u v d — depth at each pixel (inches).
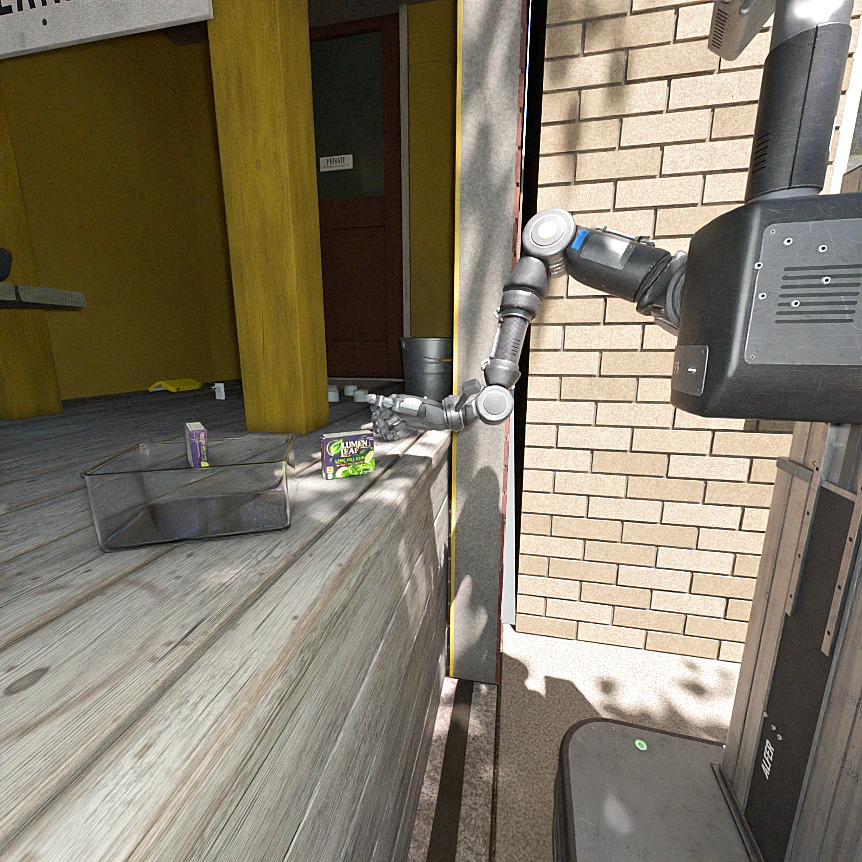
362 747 19.09
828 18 14.56
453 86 80.94
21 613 12.90
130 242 81.55
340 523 19.43
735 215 15.37
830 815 18.01
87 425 43.46
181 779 7.95
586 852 23.31
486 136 35.43
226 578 14.84
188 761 8.30
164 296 89.98
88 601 13.52
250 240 36.41
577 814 25.21
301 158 36.48
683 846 23.59
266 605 13.29
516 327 26.92
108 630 12.12
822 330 14.76
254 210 35.76
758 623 24.11
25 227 47.14
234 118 34.50
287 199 34.97
